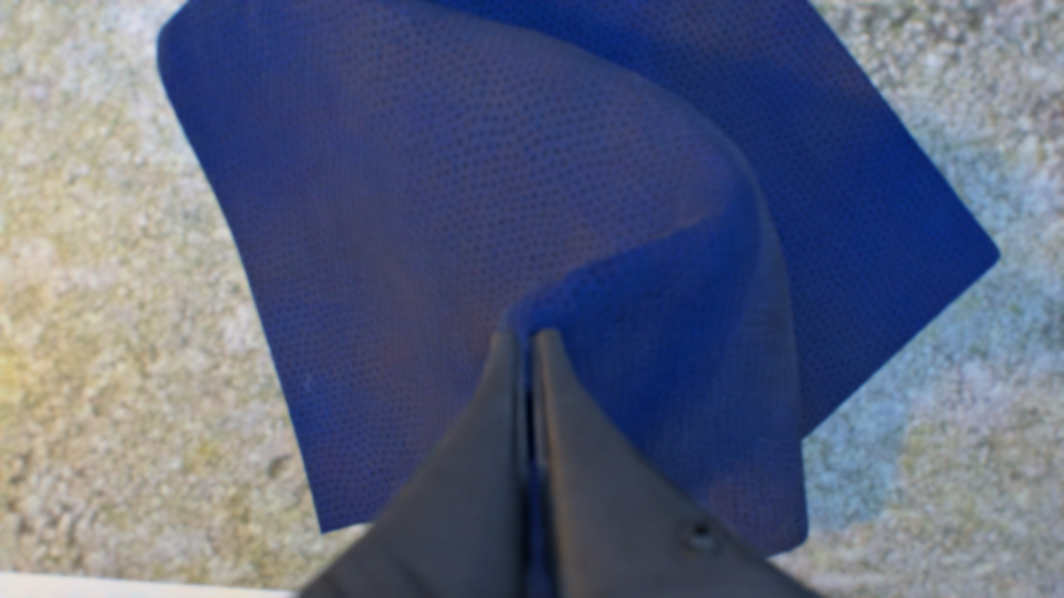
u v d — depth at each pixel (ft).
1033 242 0.719
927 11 0.697
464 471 0.295
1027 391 0.731
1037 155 0.712
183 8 0.631
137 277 0.687
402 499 0.282
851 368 0.717
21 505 0.700
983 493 0.737
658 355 0.490
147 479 0.702
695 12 0.682
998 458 0.735
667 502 0.272
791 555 0.734
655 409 0.531
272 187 0.654
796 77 0.693
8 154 0.674
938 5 0.697
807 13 0.688
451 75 0.540
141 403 0.697
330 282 0.671
